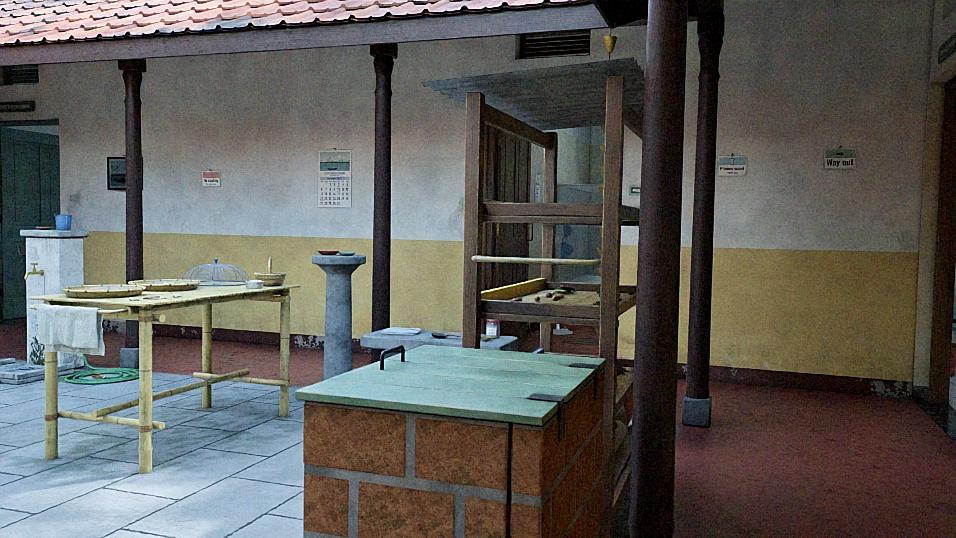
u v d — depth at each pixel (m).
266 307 6.890
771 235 5.431
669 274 2.085
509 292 2.862
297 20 4.641
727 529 2.848
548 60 5.916
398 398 1.560
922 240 5.106
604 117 3.171
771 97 5.392
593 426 1.943
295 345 6.805
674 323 2.104
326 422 1.604
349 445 1.587
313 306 6.725
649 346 2.101
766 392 5.279
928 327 5.117
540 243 8.259
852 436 4.196
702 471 3.519
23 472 3.360
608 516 2.312
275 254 6.833
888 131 5.161
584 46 5.965
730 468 3.574
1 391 4.908
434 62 6.236
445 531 1.523
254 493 3.124
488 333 4.497
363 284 6.549
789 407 4.845
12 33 5.703
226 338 7.051
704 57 4.237
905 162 5.136
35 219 8.557
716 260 5.563
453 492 1.516
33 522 2.815
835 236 5.295
